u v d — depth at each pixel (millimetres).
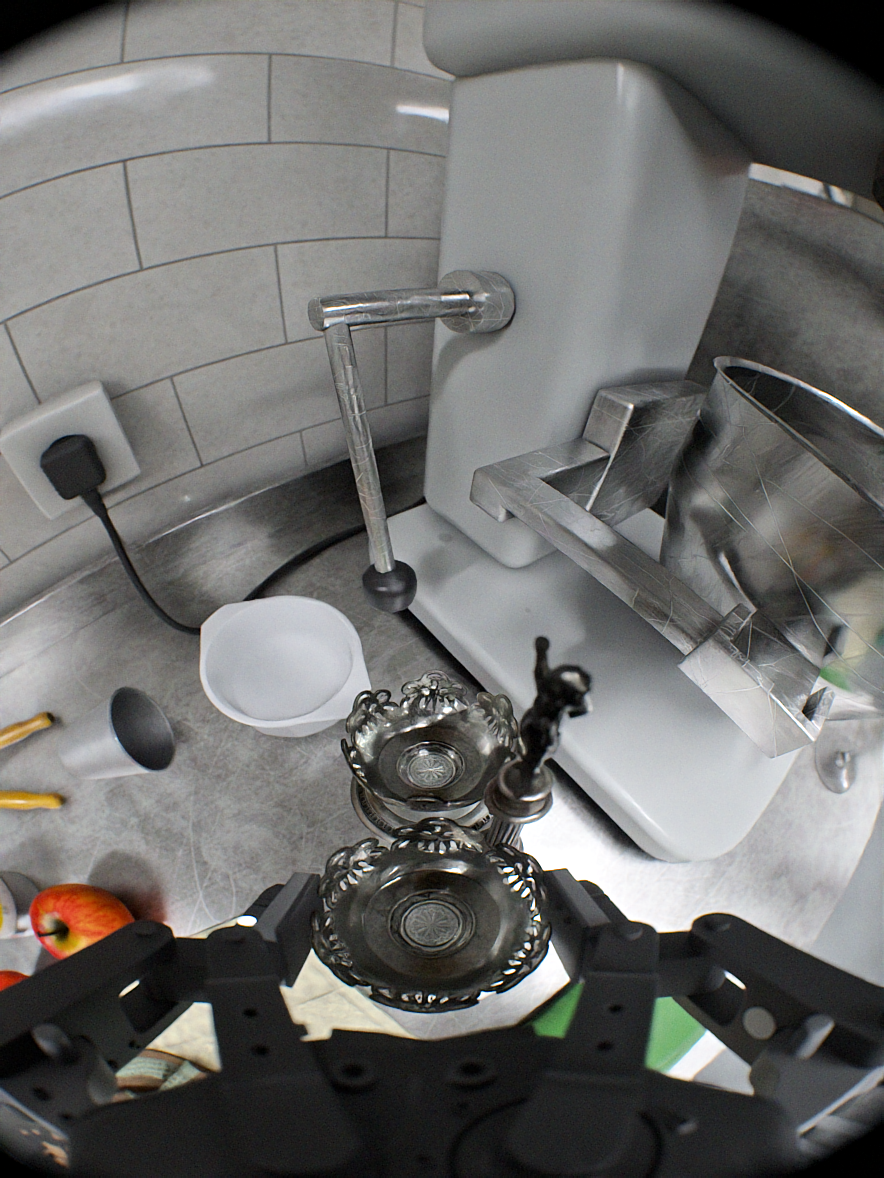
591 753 231
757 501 112
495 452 246
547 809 101
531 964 69
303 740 279
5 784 220
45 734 257
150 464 292
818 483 86
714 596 148
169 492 324
